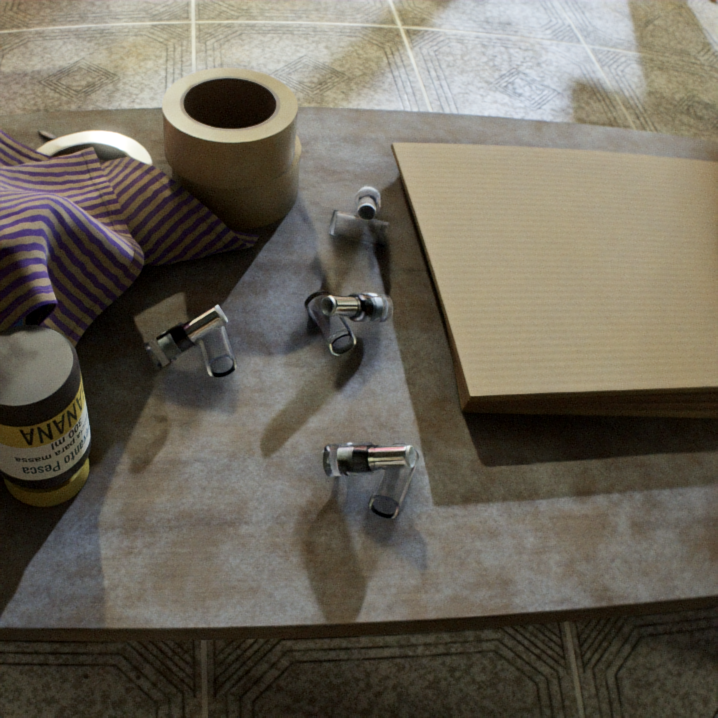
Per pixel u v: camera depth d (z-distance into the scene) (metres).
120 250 0.685
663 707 0.769
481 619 0.595
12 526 0.634
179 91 0.762
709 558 0.612
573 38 1.431
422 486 0.651
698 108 1.330
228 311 0.745
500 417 0.685
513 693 0.787
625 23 1.485
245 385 0.703
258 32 1.394
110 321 0.740
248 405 0.692
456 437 0.675
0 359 0.572
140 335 0.731
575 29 1.453
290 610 0.599
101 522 0.636
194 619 0.596
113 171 0.776
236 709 0.786
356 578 0.611
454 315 0.706
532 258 0.745
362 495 0.648
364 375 0.708
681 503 0.640
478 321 0.703
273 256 0.781
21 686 0.796
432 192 0.790
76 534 0.631
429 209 0.777
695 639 0.807
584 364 0.679
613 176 0.815
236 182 0.753
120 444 0.673
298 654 0.814
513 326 0.700
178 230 0.758
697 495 0.643
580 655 0.805
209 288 0.760
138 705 0.788
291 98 0.756
